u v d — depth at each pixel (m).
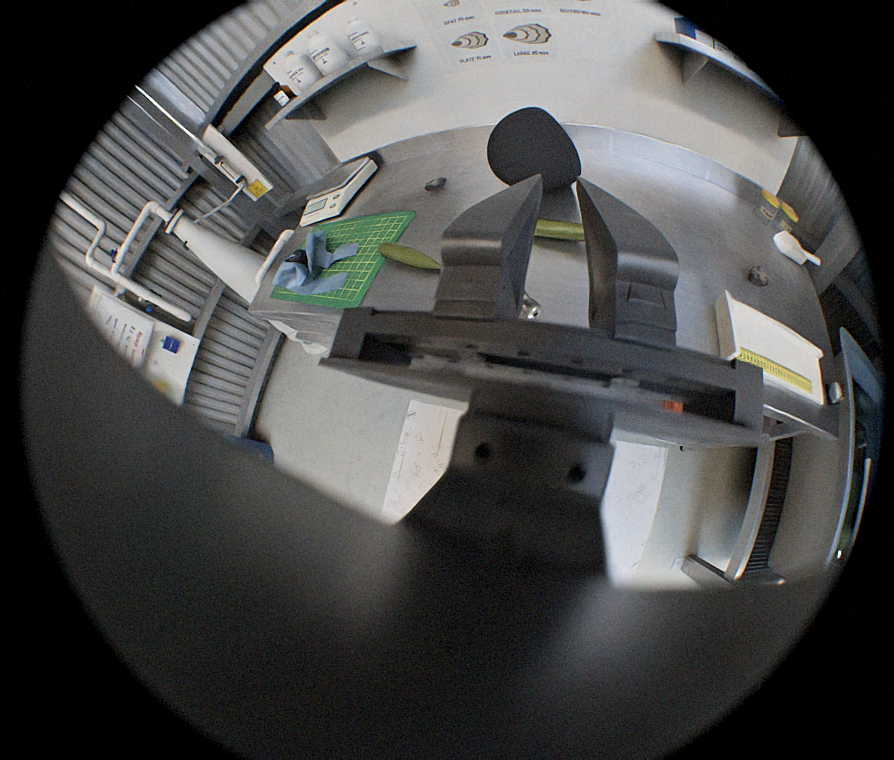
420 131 0.603
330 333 0.789
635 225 0.054
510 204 0.073
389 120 0.559
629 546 0.257
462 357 0.091
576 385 0.977
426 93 0.436
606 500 0.292
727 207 0.260
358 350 0.082
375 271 0.487
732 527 0.605
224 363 1.495
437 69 0.336
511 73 0.314
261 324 1.757
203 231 0.724
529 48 0.208
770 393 0.181
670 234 0.309
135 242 0.494
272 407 1.806
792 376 0.149
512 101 0.417
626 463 0.296
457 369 0.060
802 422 0.127
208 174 0.626
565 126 0.396
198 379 1.293
